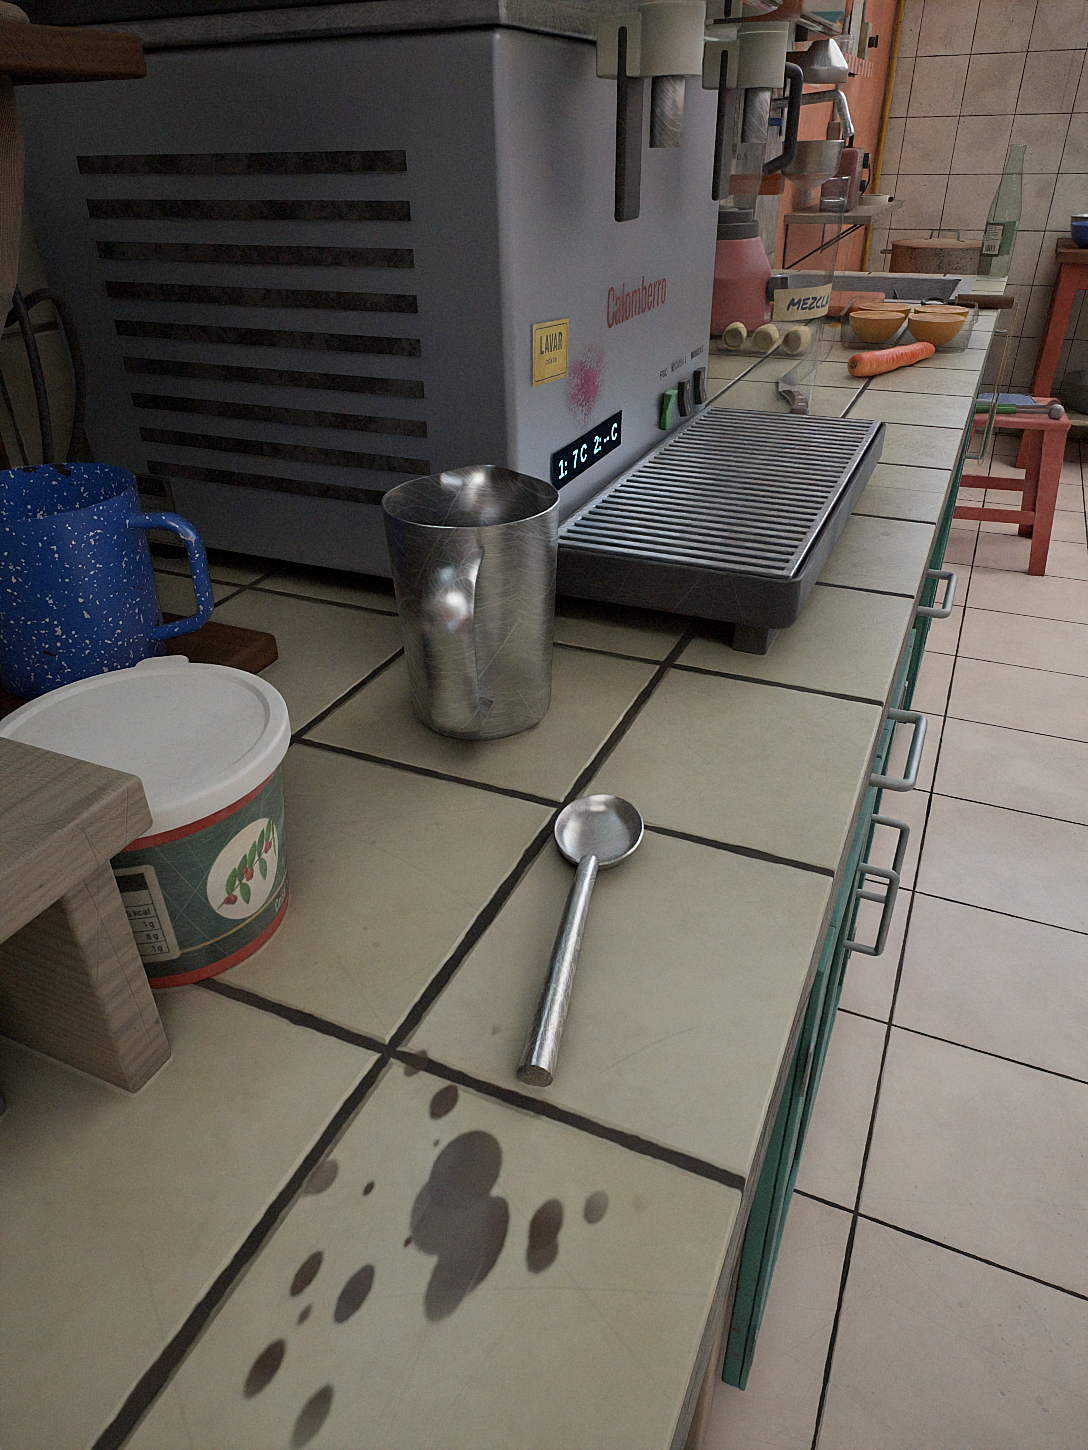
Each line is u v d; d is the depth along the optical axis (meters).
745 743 0.480
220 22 0.482
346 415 0.566
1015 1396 1.033
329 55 0.471
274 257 0.535
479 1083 0.310
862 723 0.494
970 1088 1.366
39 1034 0.315
